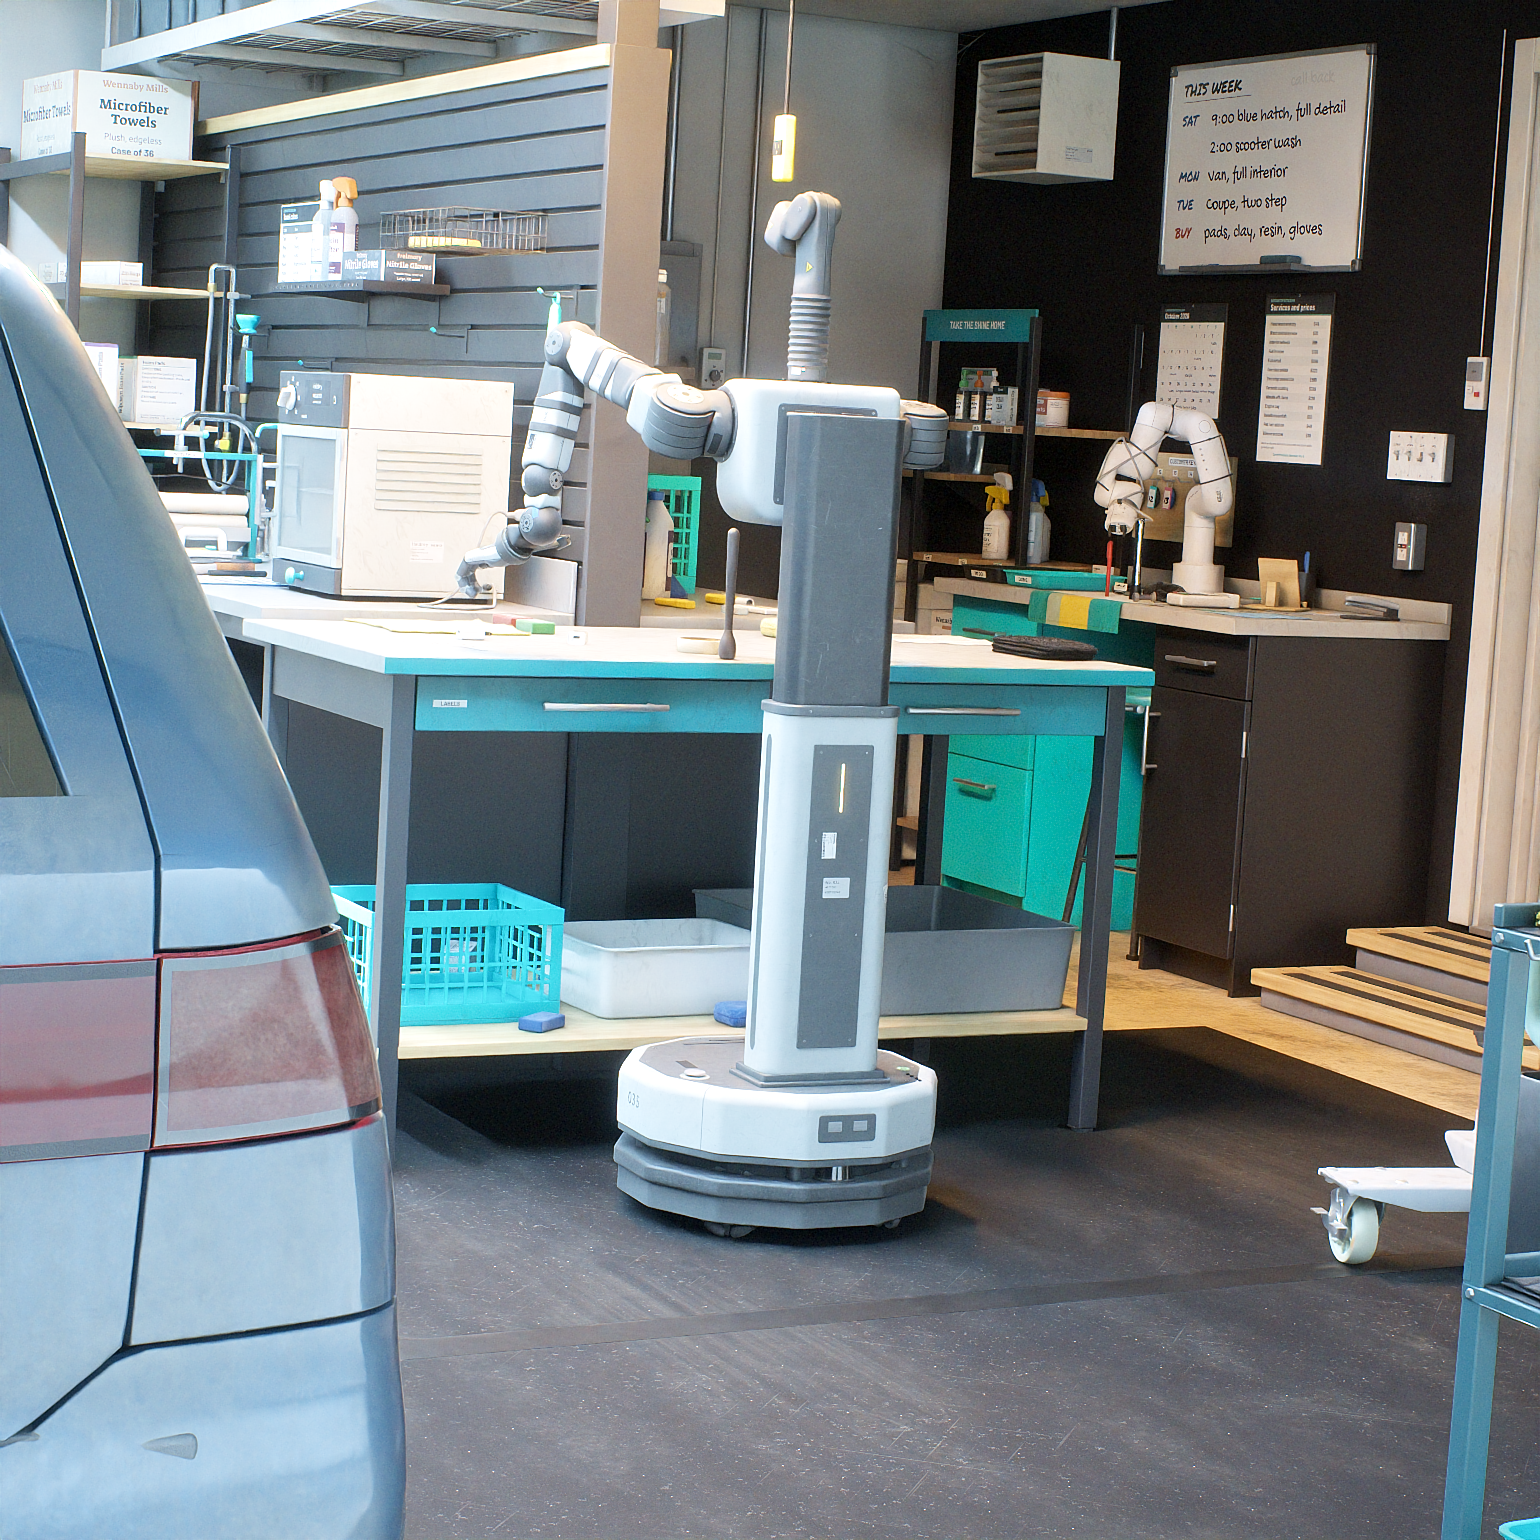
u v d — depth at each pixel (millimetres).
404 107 7135
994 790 8594
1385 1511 3977
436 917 5588
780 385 5134
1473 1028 6929
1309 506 8332
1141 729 8594
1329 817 7741
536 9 6955
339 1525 2058
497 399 6371
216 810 2051
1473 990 7308
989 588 8509
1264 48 8503
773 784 5098
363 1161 2089
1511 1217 3210
